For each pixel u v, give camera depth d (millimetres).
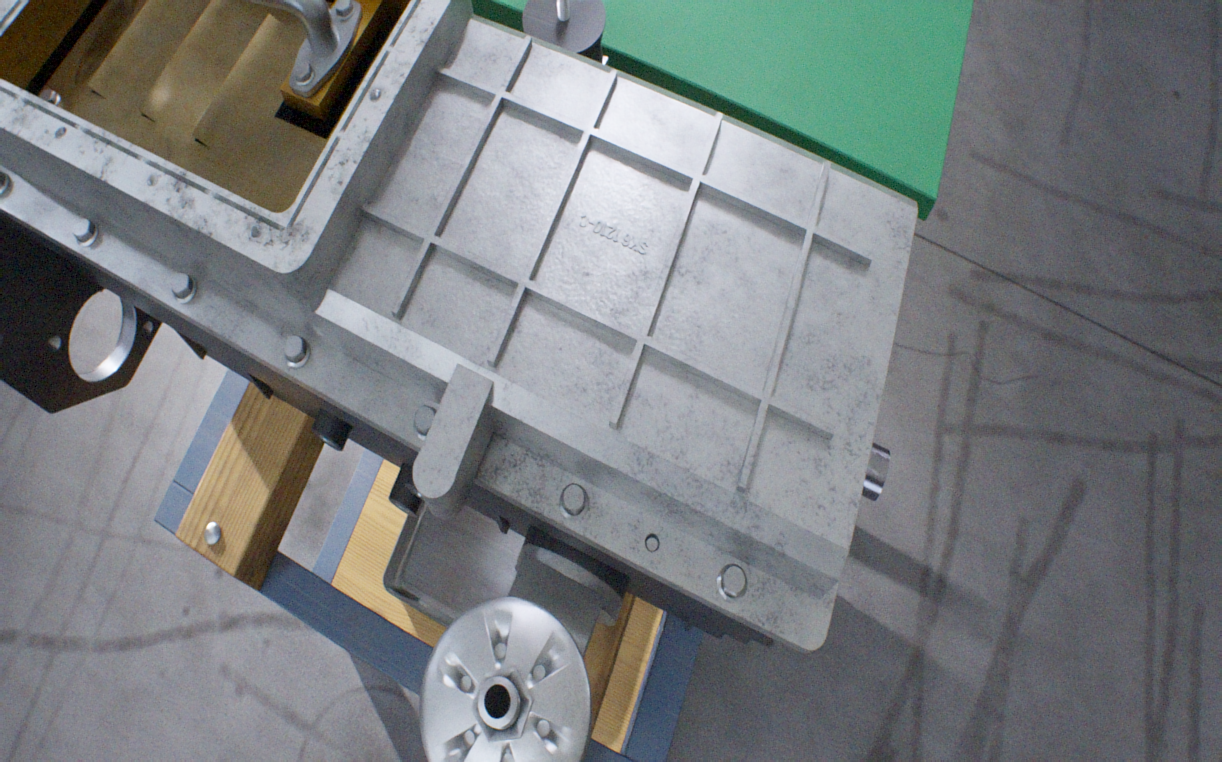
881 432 1457
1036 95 1777
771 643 1315
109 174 385
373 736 1246
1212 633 1321
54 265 539
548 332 386
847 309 394
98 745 1220
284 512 727
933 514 1400
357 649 703
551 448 388
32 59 446
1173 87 1808
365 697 1268
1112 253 1618
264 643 1294
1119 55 1840
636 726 685
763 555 370
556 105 438
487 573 1147
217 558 670
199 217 375
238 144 437
